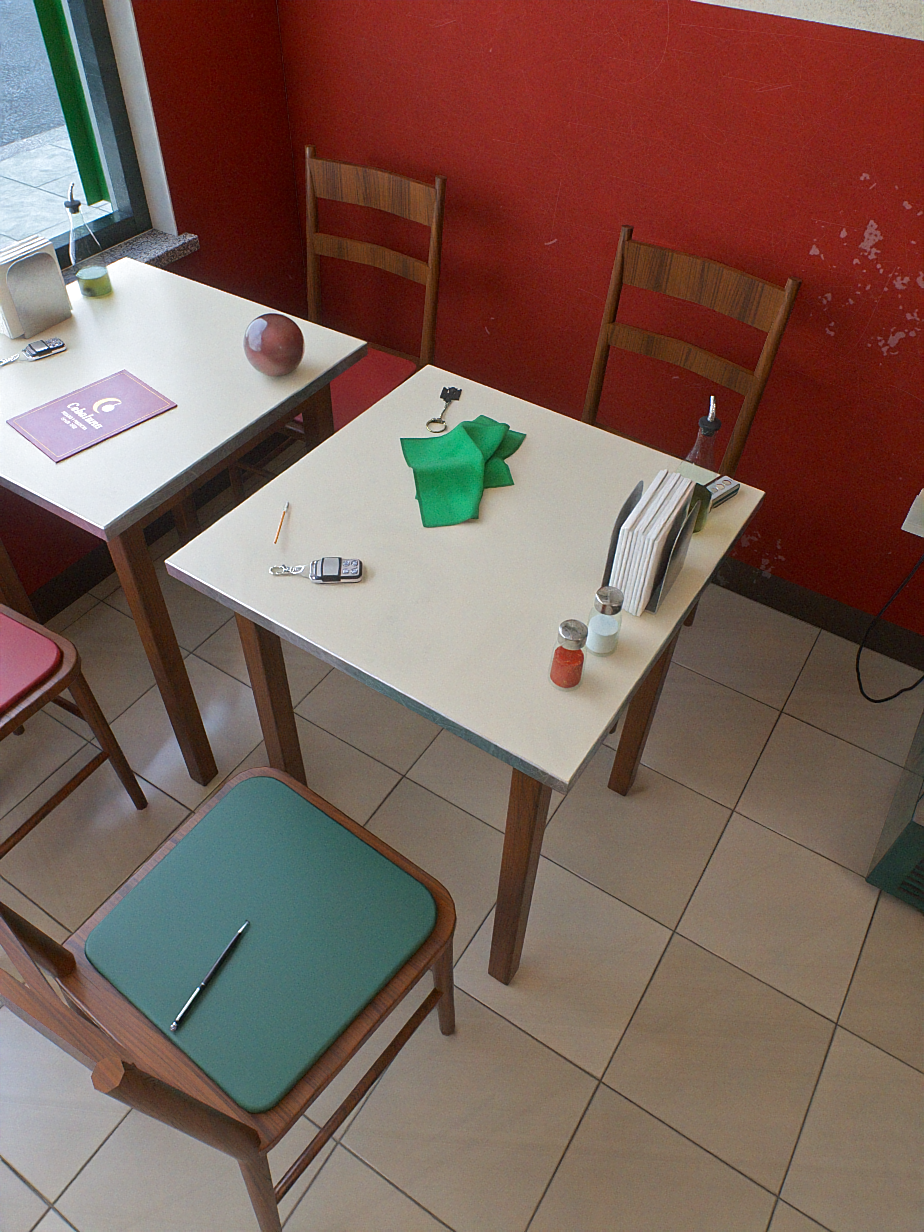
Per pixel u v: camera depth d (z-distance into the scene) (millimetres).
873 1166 1330
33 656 1387
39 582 1999
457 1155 1330
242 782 1237
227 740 1849
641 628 1074
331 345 1520
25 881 1618
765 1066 1428
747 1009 1491
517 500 1239
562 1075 1413
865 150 1460
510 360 2138
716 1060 1433
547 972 1527
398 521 1201
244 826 1189
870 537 1895
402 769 1810
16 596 1739
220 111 1885
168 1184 1293
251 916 1101
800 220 1584
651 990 1510
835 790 1799
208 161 1914
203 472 1304
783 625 2121
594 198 1772
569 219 1829
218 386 1423
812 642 2084
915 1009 1496
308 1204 1281
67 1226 1252
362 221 2126
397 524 1197
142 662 1990
